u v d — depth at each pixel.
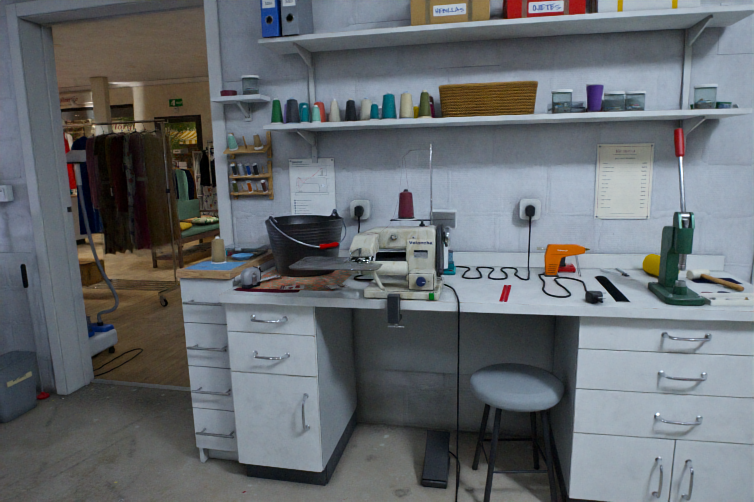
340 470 2.105
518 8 1.811
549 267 1.997
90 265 4.960
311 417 1.905
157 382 3.001
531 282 1.910
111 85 10.094
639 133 2.010
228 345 2.023
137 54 7.561
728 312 1.504
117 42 6.782
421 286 1.680
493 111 1.900
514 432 2.341
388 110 1.981
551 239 2.155
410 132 2.198
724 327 1.546
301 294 1.817
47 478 2.071
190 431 2.439
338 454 2.163
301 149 2.314
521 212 2.118
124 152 4.536
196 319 2.033
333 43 2.061
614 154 2.039
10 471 2.119
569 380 1.794
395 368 2.374
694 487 1.652
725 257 2.023
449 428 2.405
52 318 2.769
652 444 1.657
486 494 1.830
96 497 1.948
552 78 2.041
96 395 2.841
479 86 1.890
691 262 2.038
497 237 2.199
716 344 1.560
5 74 2.574
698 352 1.575
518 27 1.865
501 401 1.746
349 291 1.844
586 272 2.051
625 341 1.617
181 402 2.742
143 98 10.040
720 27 1.884
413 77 2.155
